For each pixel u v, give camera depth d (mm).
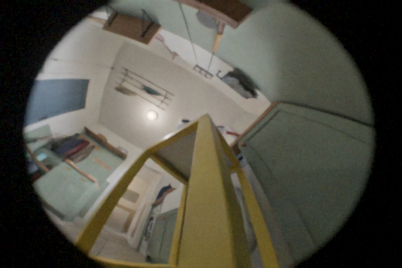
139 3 156
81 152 1307
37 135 594
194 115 2175
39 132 626
